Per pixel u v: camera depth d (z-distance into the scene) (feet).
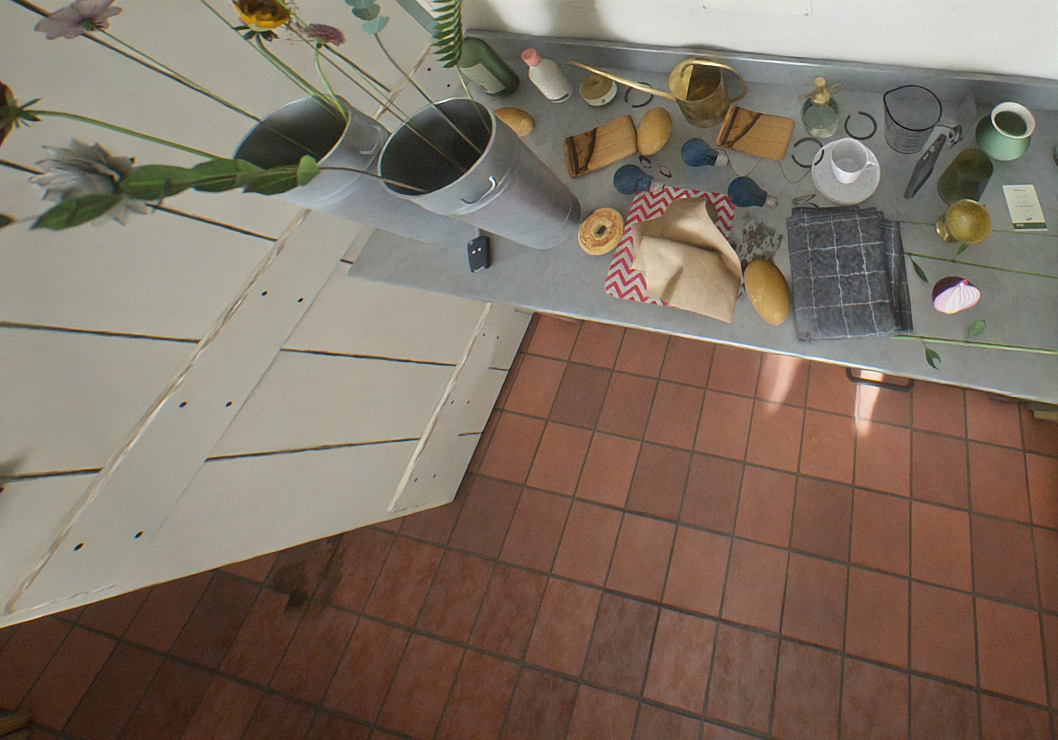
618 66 3.763
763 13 3.040
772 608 3.997
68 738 3.858
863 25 2.994
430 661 3.959
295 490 3.137
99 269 2.203
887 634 3.869
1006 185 3.028
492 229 2.547
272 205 2.843
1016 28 2.800
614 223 2.972
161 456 2.426
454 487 4.521
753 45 3.356
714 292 2.694
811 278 2.678
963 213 2.623
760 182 3.166
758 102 3.530
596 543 4.305
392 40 3.462
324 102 2.476
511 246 3.034
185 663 4.055
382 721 3.790
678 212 2.901
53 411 2.115
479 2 3.452
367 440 3.600
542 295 2.849
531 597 4.135
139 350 2.359
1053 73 3.088
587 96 3.459
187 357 2.538
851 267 2.719
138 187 1.275
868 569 4.094
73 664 4.094
